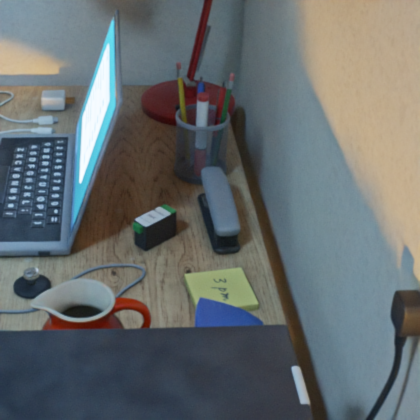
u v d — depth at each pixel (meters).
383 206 0.789
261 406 0.637
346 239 0.916
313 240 1.067
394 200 0.758
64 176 1.282
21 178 1.272
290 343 0.701
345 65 0.911
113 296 0.840
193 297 1.050
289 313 1.214
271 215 1.346
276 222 1.306
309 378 1.091
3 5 1.552
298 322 1.156
